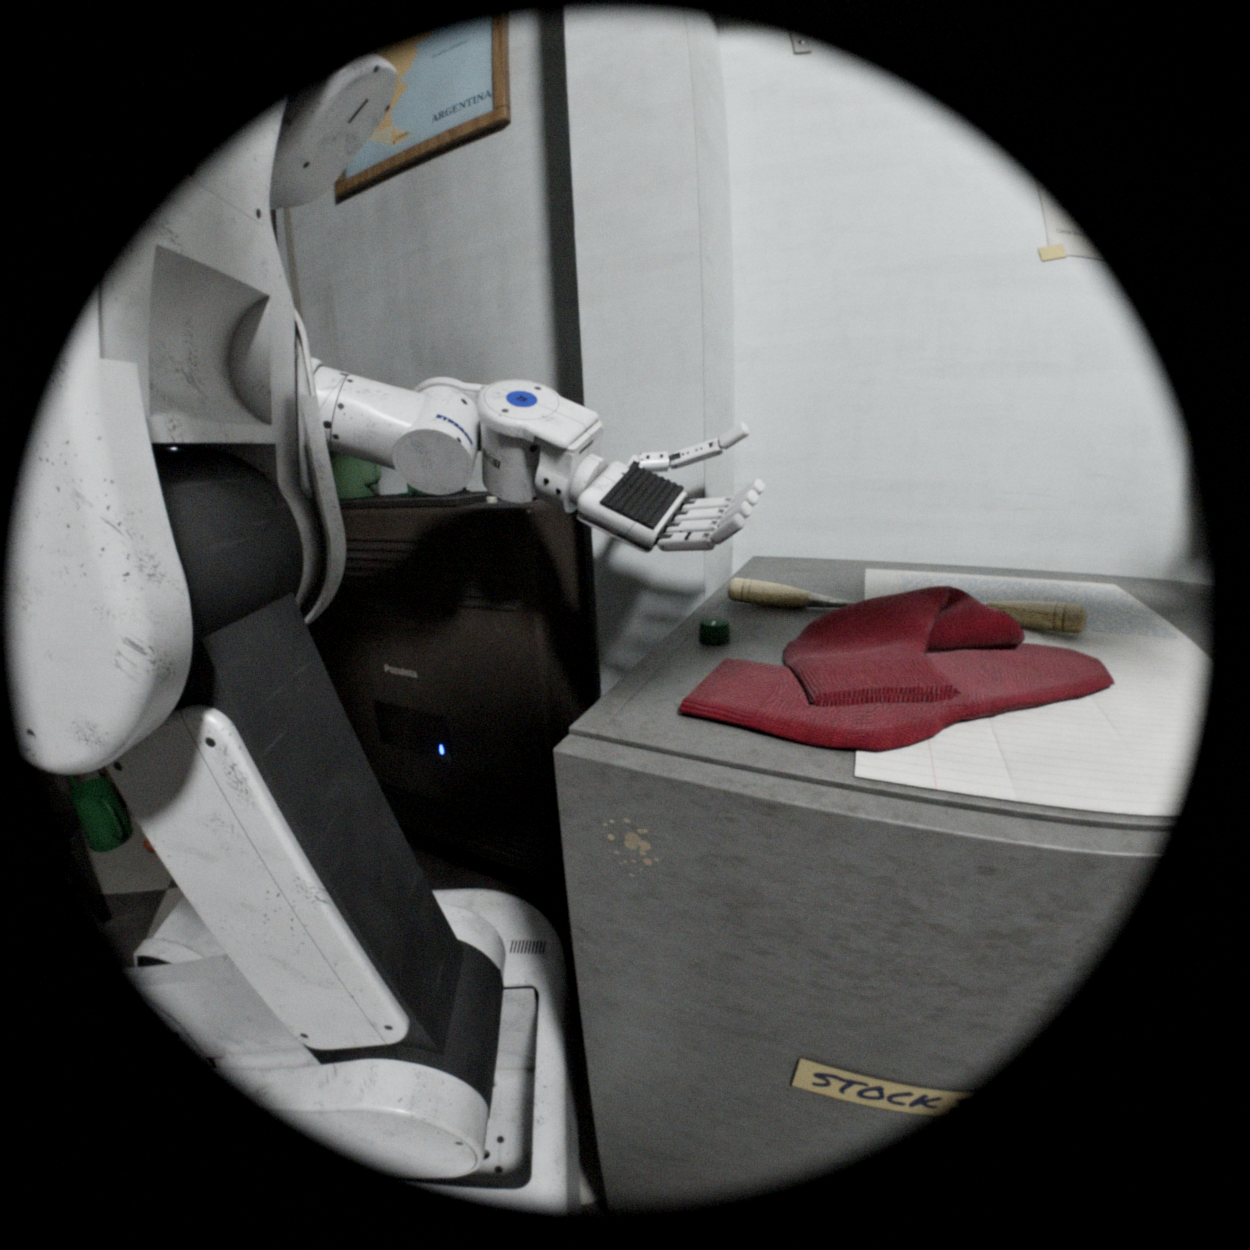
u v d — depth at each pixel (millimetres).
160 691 204
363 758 370
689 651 396
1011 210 495
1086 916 177
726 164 603
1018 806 201
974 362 565
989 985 203
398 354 924
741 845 240
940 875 202
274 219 988
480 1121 325
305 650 335
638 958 293
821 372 643
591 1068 351
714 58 544
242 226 250
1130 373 488
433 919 397
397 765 978
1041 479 566
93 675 184
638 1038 316
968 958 205
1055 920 184
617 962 302
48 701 186
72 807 1353
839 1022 244
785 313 641
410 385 931
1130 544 537
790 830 227
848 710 277
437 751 910
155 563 194
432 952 378
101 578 174
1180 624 381
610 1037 329
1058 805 196
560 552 767
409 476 505
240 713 259
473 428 510
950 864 199
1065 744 238
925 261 556
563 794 281
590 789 272
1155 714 251
